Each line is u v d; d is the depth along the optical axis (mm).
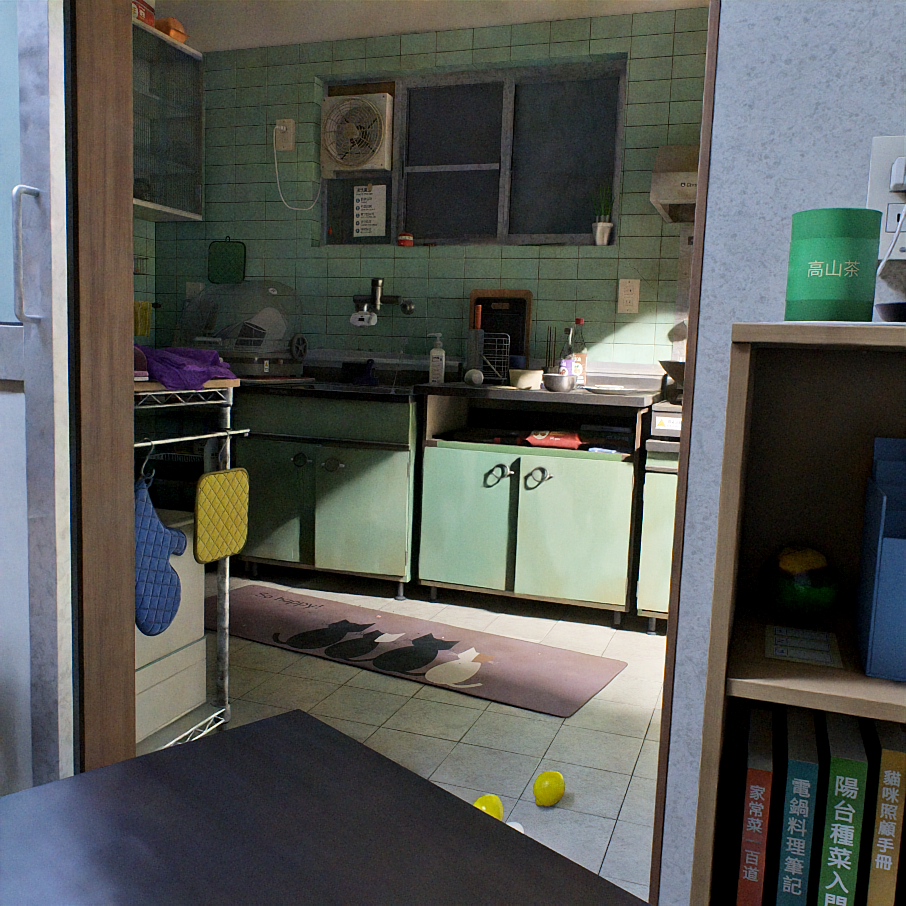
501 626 3029
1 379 1330
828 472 971
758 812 806
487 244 3611
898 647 765
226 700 1994
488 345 3499
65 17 1283
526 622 3084
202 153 3886
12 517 1363
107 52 1337
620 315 3384
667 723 1083
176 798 628
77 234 1311
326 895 524
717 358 1023
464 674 2559
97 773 659
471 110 3590
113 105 1357
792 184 978
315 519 3285
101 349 1372
